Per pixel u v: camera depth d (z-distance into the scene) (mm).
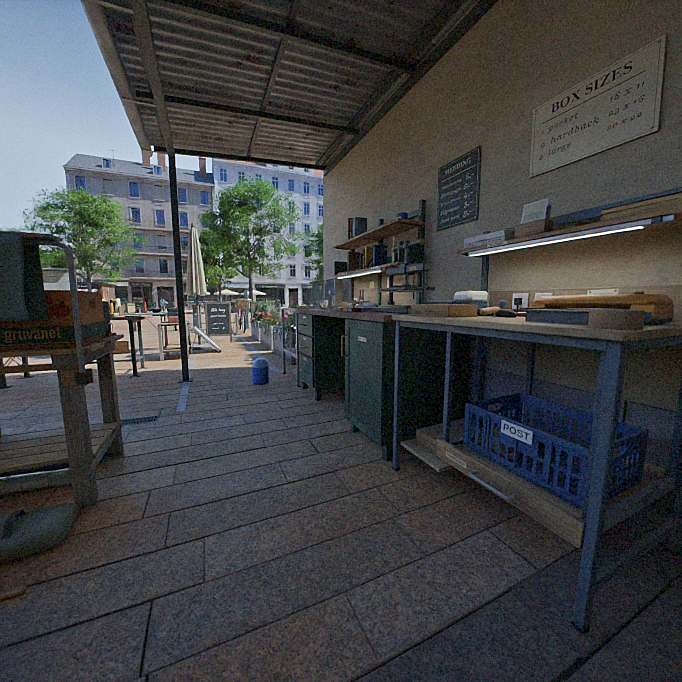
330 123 3015
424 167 2255
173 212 3275
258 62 2168
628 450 976
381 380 1656
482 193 1805
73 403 1279
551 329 834
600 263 1282
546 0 1401
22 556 1044
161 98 2274
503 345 1736
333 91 2533
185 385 3336
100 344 1396
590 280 1320
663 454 1112
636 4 1110
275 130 3080
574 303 1039
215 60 2129
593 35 1244
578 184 1339
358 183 3197
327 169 3836
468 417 1288
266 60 2170
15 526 1094
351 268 2984
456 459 1212
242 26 1776
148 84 2266
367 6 1780
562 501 945
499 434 1159
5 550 1014
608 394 735
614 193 1221
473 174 1843
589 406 1332
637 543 937
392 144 2605
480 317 1308
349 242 2913
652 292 1093
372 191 2949
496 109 1684
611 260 1245
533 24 1465
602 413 748
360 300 2705
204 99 2537
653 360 1141
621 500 943
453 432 1574
